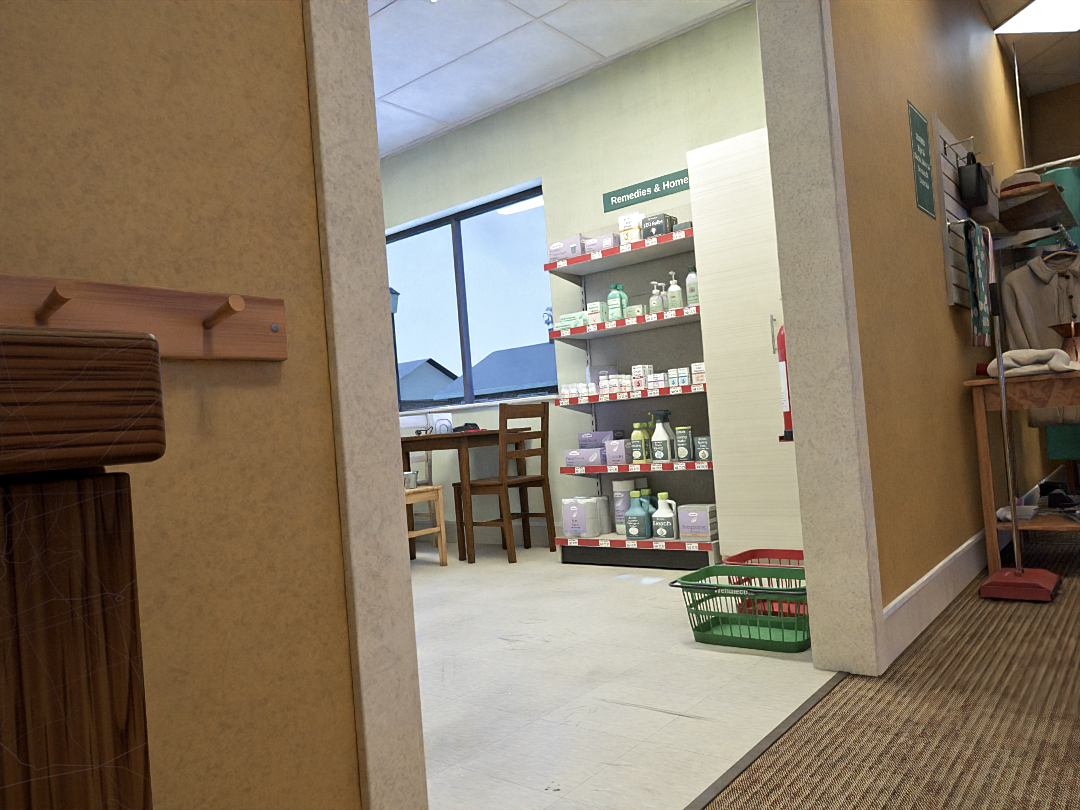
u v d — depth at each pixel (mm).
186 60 708
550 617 3007
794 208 2169
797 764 1601
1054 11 4570
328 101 808
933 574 2588
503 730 1908
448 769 1710
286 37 793
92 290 616
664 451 3870
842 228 2108
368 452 815
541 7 3780
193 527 681
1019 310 3715
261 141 762
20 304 576
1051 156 5809
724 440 3557
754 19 3888
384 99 4660
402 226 5625
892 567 2288
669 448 3879
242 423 724
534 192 4961
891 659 2174
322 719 767
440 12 3753
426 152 5374
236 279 730
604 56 4337
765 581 3339
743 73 3934
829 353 2122
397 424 856
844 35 2312
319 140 799
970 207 3476
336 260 801
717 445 3580
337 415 795
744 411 3493
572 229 4626
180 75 702
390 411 842
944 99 3410
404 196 5528
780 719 1840
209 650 684
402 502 853
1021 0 4436
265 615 728
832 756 1625
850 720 1802
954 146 3413
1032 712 1766
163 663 652
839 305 2101
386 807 799
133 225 660
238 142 742
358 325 817
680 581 2522
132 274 657
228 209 729
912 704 1867
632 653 2456
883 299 2426
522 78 4528
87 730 206
